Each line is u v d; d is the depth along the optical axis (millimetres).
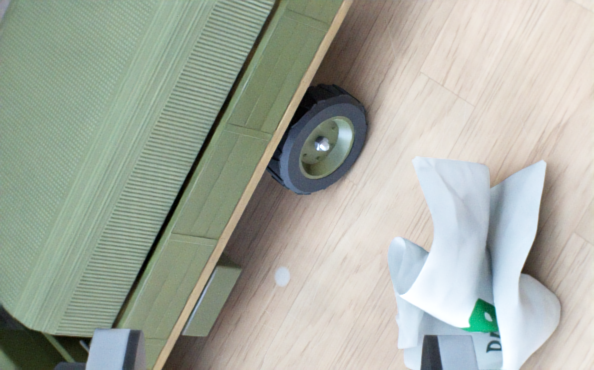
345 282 684
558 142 612
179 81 573
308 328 695
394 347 657
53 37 607
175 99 577
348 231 687
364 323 672
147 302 627
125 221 597
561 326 597
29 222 600
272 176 673
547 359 600
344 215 690
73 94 591
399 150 672
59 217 587
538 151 618
